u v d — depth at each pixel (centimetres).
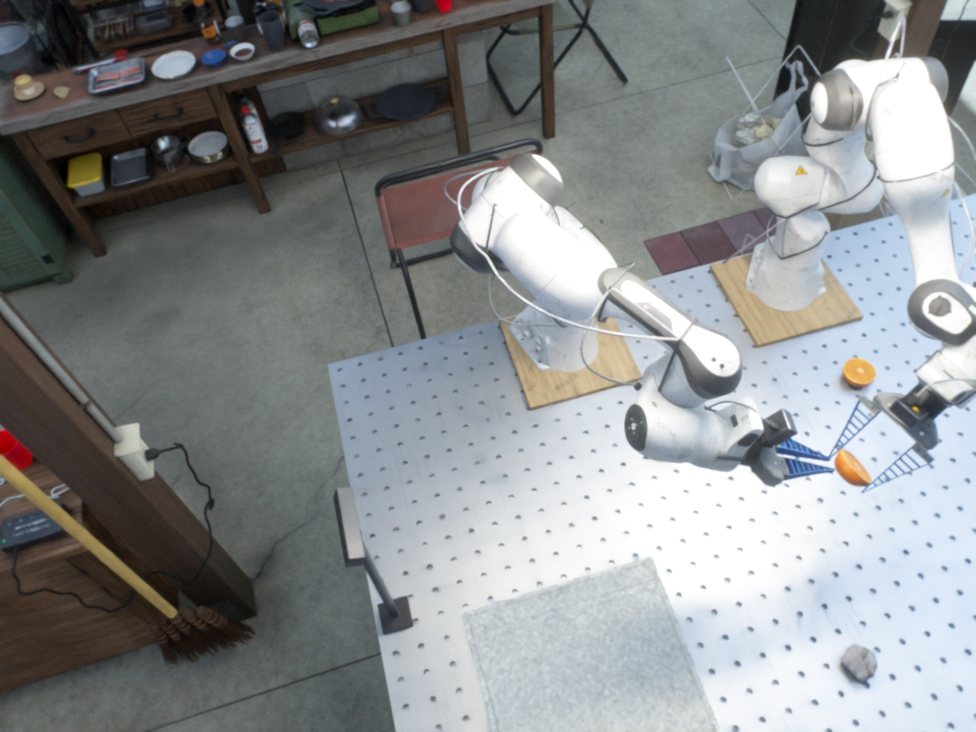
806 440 173.4
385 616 156.2
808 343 188.4
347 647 243.1
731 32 416.1
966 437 171.0
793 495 166.1
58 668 230.2
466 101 374.7
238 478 280.7
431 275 330.8
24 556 182.7
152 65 304.8
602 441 177.0
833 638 148.7
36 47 447.4
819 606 152.4
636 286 120.0
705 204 343.3
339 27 310.4
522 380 186.5
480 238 130.1
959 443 170.3
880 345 186.6
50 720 236.8
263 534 267.3
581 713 143.9
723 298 198.3
